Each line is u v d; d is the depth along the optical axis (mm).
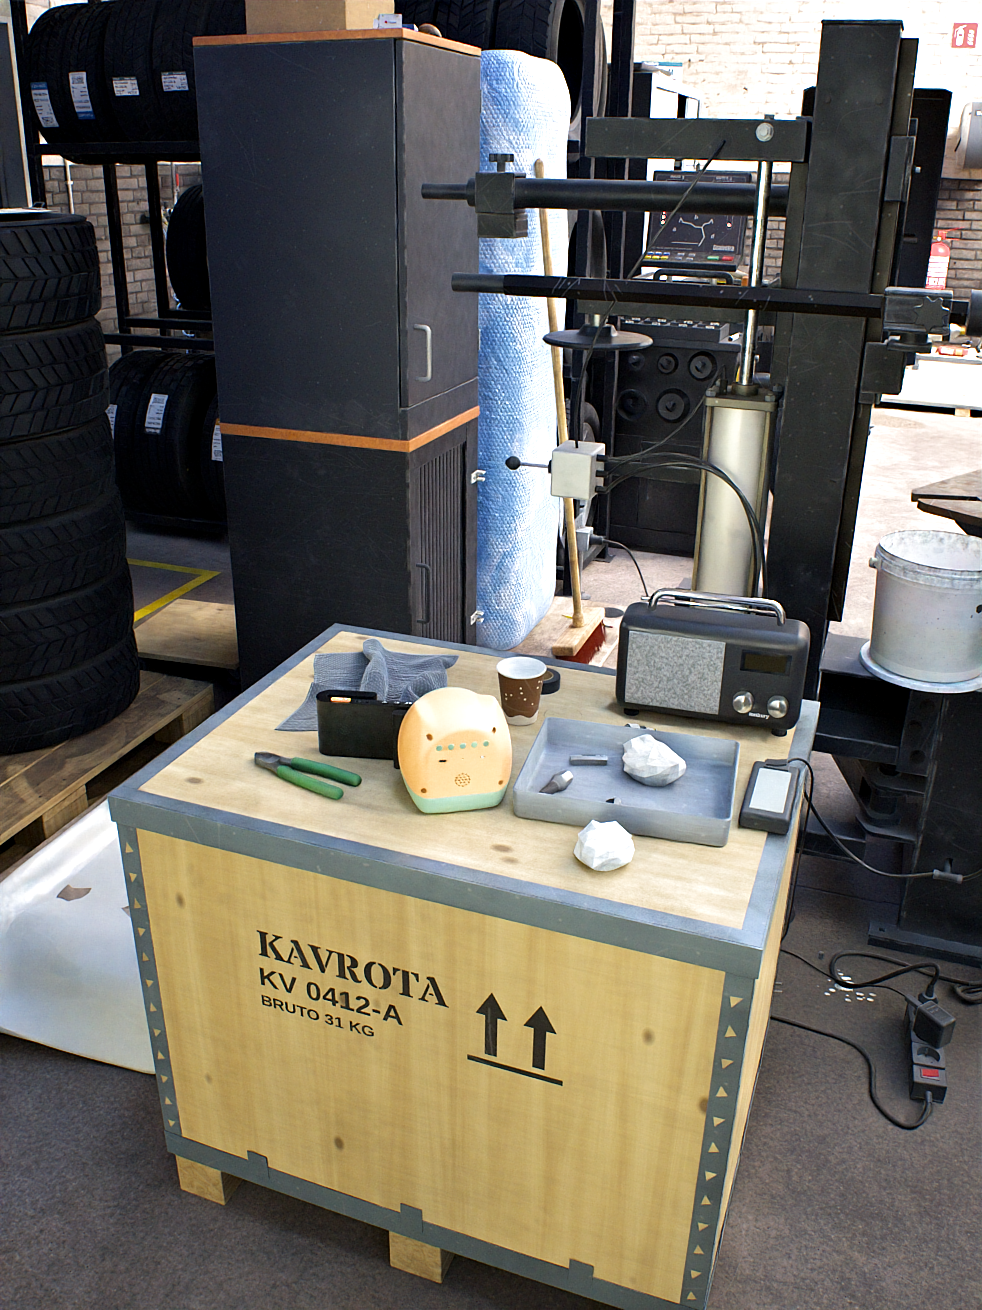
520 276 1945
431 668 1702
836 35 1678
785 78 7256
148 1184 1669
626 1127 1282
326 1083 1440
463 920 1251
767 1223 1621
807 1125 1794
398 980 1322
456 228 2468
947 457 6044
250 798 1376
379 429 2417
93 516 2554
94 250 2441
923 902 2183
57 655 2555
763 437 1947
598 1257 1384
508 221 2130
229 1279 1524
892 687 2221
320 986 1374
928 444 6324
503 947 1245
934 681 1995
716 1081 1209
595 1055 1257
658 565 4323
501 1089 1331
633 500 4393
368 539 2530
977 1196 1660
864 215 1760
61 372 2369
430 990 1310
